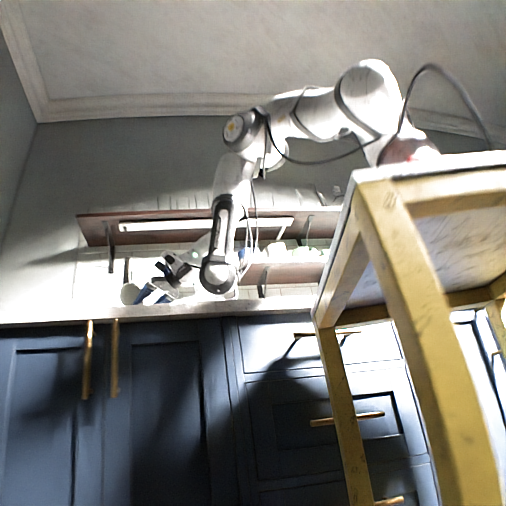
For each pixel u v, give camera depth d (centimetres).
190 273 89.6
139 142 180.9
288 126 72.2
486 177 26.5
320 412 65.4
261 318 73.5
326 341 60.9
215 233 80.8
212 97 191.5
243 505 56.5
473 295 56.8
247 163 84.0
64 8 136.8
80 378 66.0
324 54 168.2
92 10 140.0
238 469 59.3
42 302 134.5
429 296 23.6
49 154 174.9
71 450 60.5
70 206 158.1
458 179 27.1
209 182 168.3
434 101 193.7
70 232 151.0
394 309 26.0
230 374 67.4
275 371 69.2
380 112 52.3
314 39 160.0
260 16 148.6
